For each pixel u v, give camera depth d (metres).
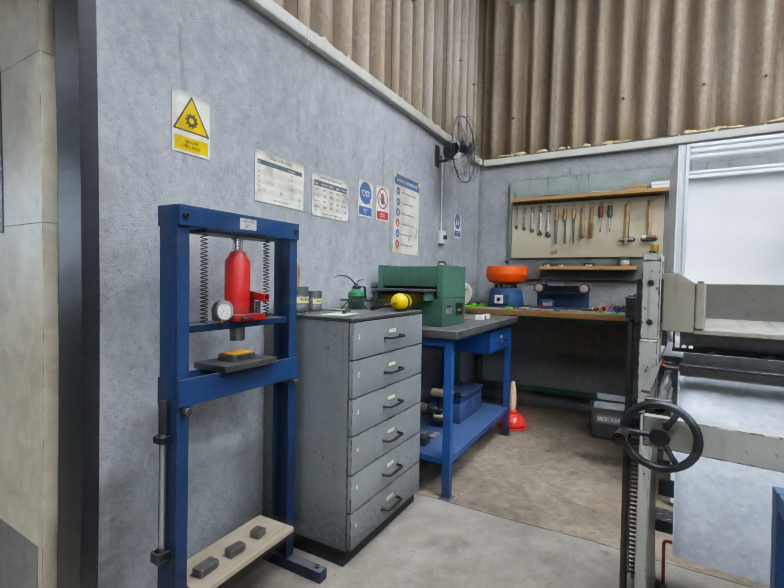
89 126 1.297
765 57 3.252
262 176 1.870
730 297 1.151
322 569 1.647
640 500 1.115
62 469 1.359
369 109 2.565
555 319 3.305
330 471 1.746
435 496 2.293
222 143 1.696
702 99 3.429
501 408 3.185
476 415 3.009
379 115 2.661
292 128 2.022
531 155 3.980
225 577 1.399
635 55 3.681
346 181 2.391
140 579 1.475
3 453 1.546
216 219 1.372
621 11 3.706
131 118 1.401
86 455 1.317
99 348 1.337
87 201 1.297
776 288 1.102
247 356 1.515
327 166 2.247
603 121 3.778
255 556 1.508
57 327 1.398
